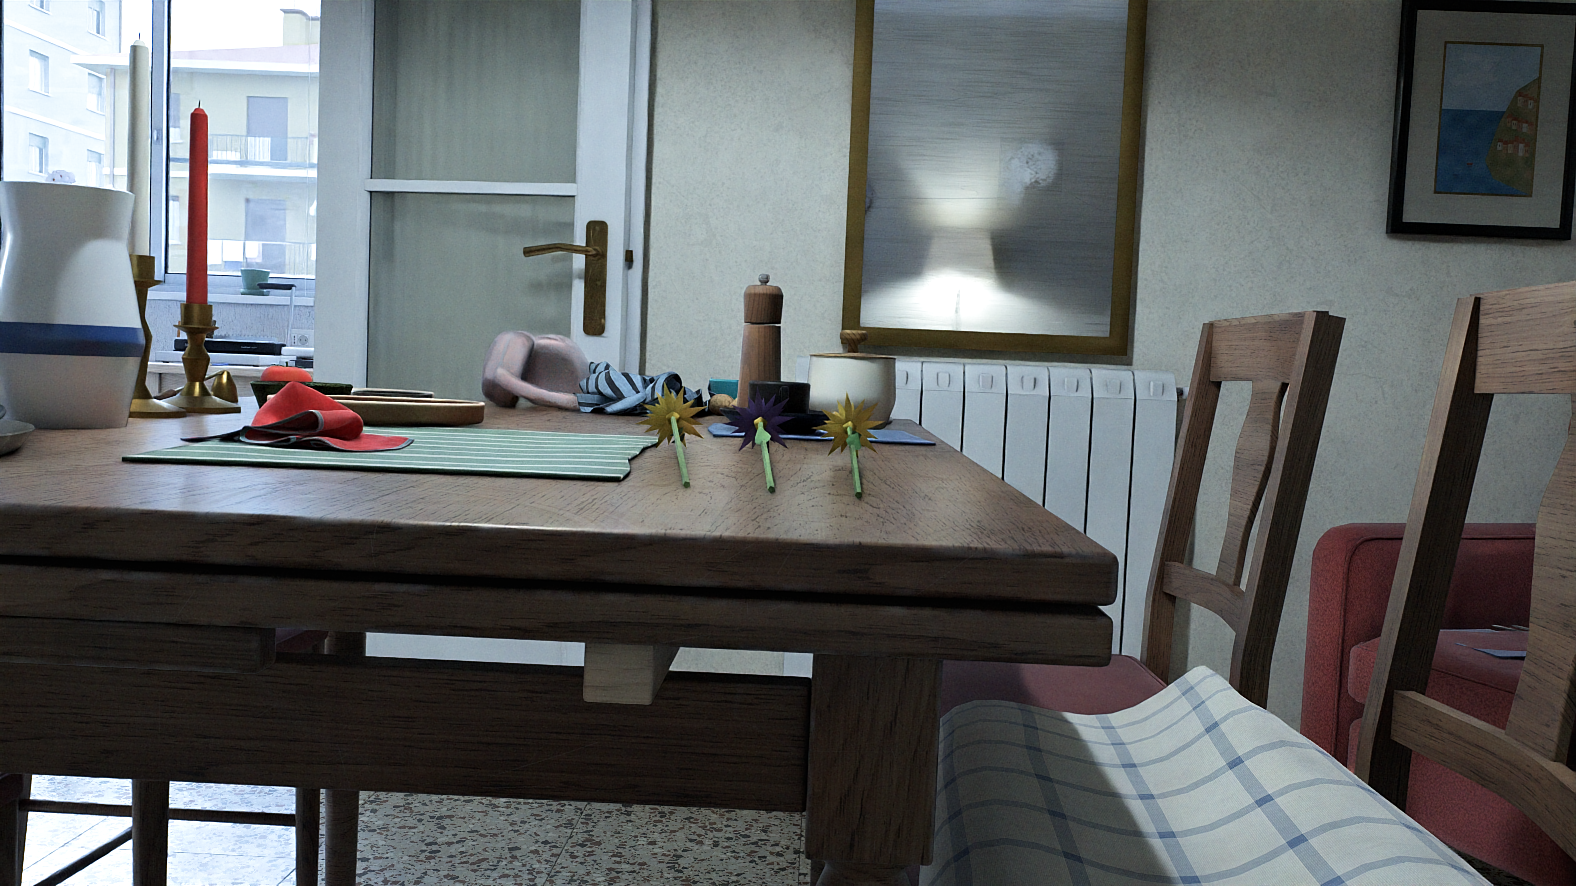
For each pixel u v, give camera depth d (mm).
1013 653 582
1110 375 2542
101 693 687
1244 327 1692
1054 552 585
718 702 680
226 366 4523
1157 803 957
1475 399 1079
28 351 1036
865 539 594
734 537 588
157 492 657
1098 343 2580
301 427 970
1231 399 2610
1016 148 2565
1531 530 2405
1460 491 1084
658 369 2632
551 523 603
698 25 2588
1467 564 2319
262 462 811
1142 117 2579
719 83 2594
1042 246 2576
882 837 662
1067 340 2582
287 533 590
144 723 688
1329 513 2619
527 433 1199
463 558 589
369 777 687
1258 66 2568
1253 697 1442
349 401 1191
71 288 1047
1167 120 2578
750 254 2614
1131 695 1586
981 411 2524
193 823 2315
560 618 586
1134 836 898
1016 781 952
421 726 684
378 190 2537
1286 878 792
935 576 584
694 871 2194
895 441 1329
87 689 687
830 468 986
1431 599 1091
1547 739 903
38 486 661
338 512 610
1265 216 2586
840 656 657
